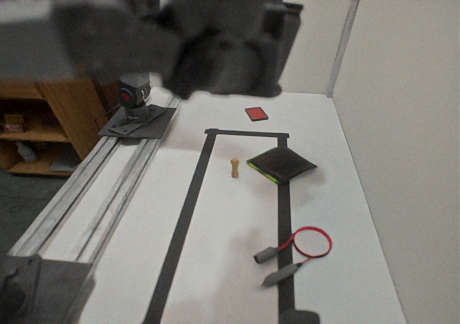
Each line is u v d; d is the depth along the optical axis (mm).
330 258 554
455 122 388
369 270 534
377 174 624
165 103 973
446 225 389
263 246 577
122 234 602
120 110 927
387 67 615
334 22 908
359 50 807
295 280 520
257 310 479
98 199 680
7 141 1777
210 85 266
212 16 227
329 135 884
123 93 764
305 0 869
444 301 381
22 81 1240
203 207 659
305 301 490
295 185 713
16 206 1651
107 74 222
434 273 405
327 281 518
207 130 909
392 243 532
